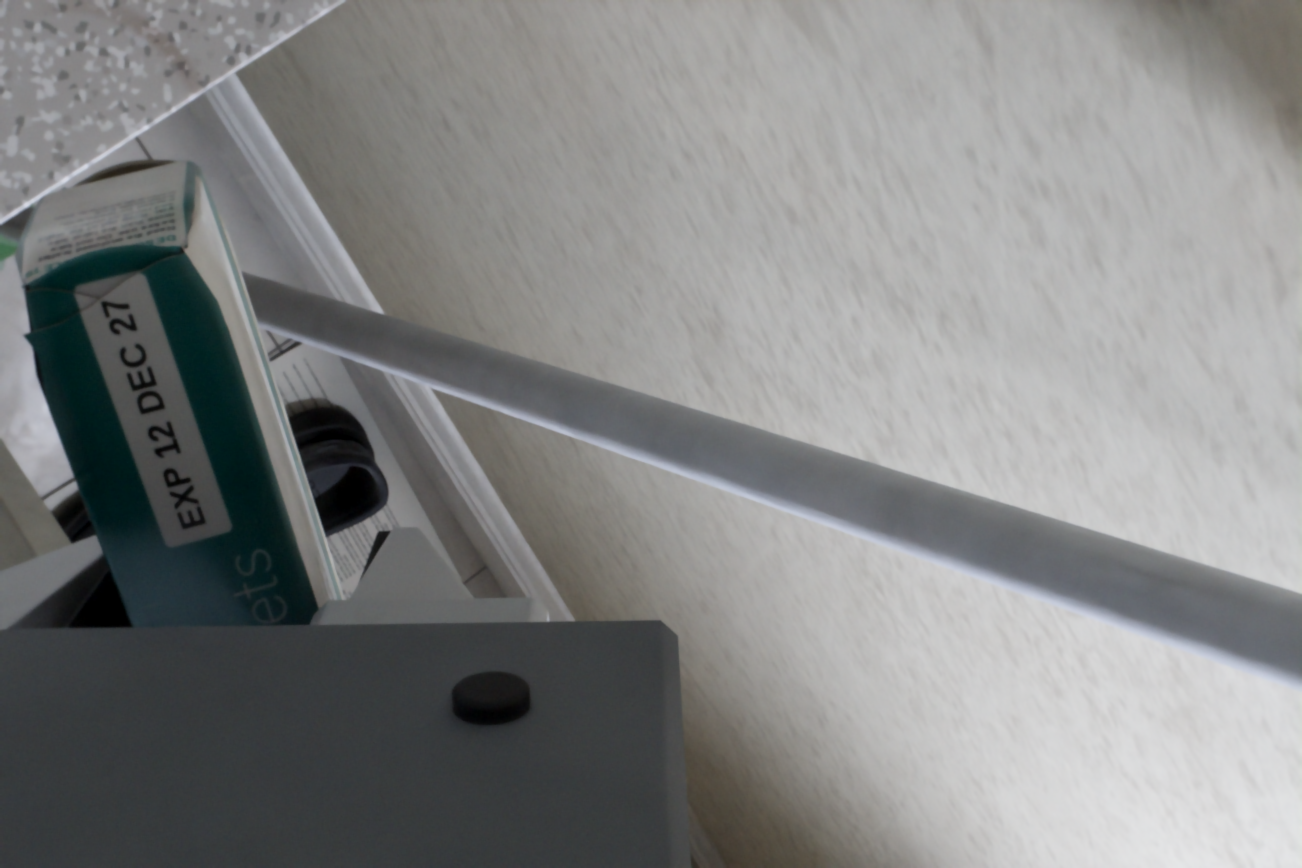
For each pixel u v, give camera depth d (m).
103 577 0.198
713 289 0.711
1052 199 0.458
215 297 0.169
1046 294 0.493
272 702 0.134
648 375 0.867
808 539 0.827
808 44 0.511
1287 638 0.408
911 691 0.851
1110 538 0.455
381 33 0.859
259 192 1.333
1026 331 0.516
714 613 1.088
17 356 1.346
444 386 0.677
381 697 0.134
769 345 0.700
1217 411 0.459
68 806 0.119
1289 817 0.588
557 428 0.626
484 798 0.120
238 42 0.459
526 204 0.847
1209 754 0.608
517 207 0.863
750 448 0.546
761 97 0.559
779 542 0.870
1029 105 0.438
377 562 0.194
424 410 1.409
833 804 1.168
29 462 1.381
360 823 0.117
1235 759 0.593
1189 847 0.682
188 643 0.143
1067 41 0.408
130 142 1.332
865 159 0.529
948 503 0.488
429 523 1.595
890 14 0.464
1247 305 0.418
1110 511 0.548
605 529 1.191
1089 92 0.414
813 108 0.535
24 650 0.142
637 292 0.795
